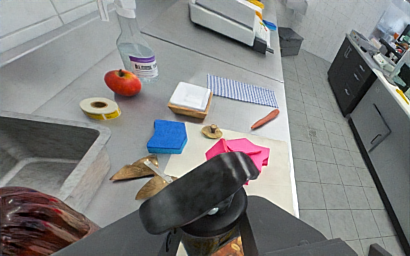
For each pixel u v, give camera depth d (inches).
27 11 13.69
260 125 25.53
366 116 95.98
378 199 81.95
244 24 36.10
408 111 69.21
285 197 20.30
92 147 11.60
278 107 30.53
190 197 2.55
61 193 9.66
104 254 2.26
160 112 19.72
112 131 16.28
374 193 83.33
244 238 3.93
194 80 25.33
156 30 28.42
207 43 32.98
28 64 13.63
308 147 82.03
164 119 19.42
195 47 30.44
